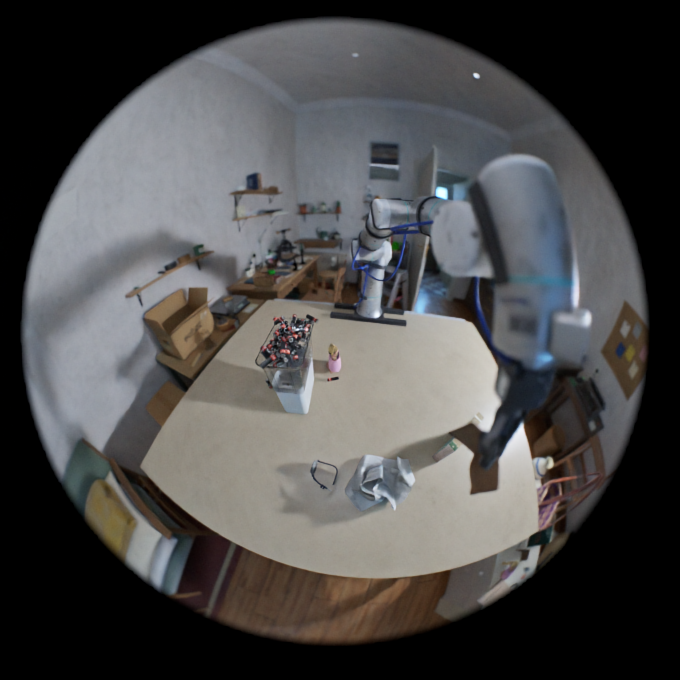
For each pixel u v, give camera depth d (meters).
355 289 3.316
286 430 0.556
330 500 0.376
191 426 0.515
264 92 0.830
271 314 1.147
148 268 0.772
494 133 0.968
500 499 0.265
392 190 2.244
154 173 0.511
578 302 0.714
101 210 0.275
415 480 0.405
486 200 0.112
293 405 0.572
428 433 0.528
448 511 0.300
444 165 1.735
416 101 1.076
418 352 0.858
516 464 0.340
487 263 0.159
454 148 1.491
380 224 0.472
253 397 0.655
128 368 0.688
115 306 0.572
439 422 0.556
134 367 0.738
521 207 0.075
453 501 0.322
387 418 0.591
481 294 2.331
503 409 0.134
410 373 0.753
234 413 0.590
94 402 0.381
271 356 0.432
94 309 0.419
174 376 1.039
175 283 1.033
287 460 0.471
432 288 3.484
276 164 1.781
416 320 1.088
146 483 0.484
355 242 0.800
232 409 0.603
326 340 0.938
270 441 0.519
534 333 0.095
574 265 0.057
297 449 0.503
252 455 0.472
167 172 0.604
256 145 1.296
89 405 0.336
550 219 0.058
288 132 1.685
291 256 2.226
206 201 1.074
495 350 0.155
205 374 0.730
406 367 0.782
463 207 0.146
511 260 0.105
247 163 1.319
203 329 1.055
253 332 0.994
